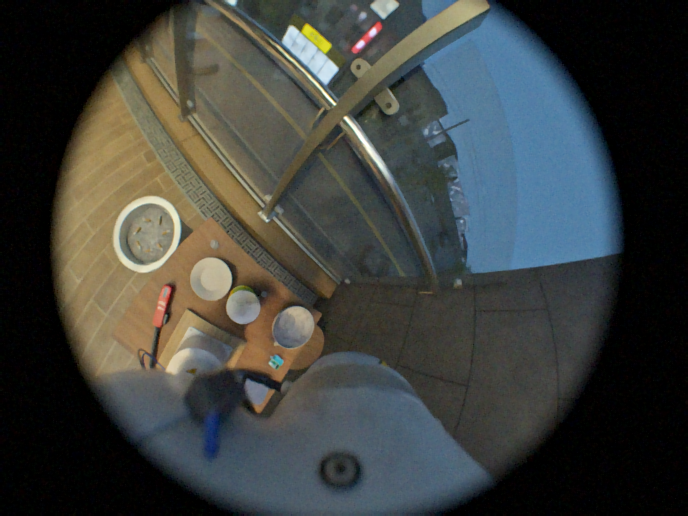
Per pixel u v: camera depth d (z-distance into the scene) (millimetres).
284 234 980
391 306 720
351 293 1022
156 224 261
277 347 352
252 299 264
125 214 169
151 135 420
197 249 265
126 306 300
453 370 308
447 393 262
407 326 572
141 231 222
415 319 571
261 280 369
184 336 192
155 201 243
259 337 327
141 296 147
